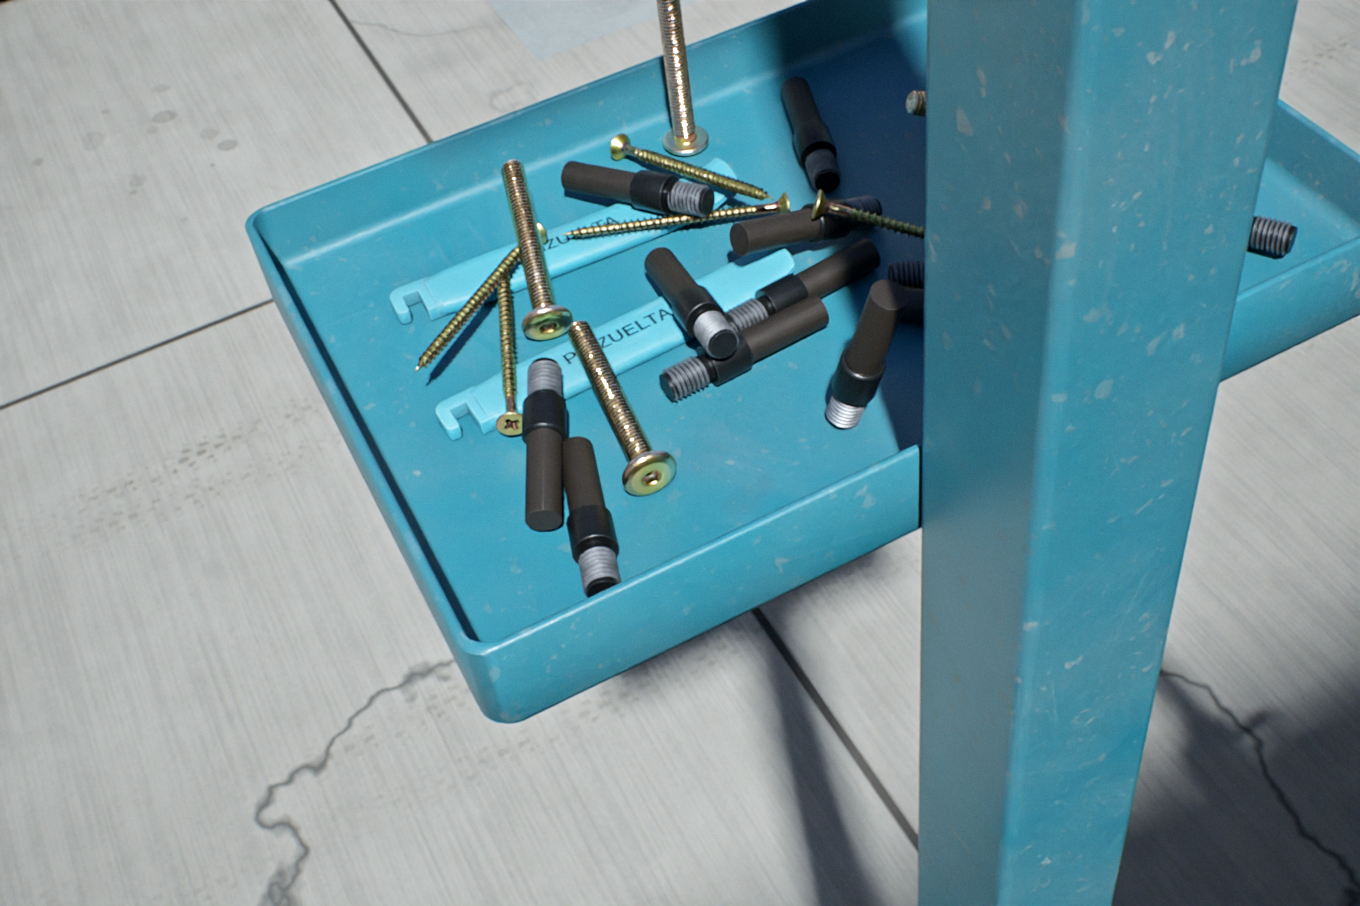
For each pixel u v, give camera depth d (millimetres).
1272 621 1416
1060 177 287
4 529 1651
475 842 1347
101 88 2205
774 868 1302
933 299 357
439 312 491
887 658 1431
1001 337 334
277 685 1480
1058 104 277
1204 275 323
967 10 292
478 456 451
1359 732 1332
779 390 457
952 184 326
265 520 1622
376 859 1345
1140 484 365
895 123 537
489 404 457
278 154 2055
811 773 1359
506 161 534
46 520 1654
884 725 1384
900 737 1374
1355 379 1601
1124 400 339
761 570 407
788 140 537
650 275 482
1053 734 430
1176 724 1355
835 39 567
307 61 2198
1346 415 1570
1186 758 1332
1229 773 1319
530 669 388
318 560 1579
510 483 443
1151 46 271
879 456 436
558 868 1322
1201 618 1425
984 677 425
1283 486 1518
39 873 1370
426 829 1360
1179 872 1264
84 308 1883
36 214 2020
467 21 2226
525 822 1355
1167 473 368
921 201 508
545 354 470
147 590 1575
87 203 2025
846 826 1322
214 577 1577
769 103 552
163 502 1654
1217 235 316
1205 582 1452
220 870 1354
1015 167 300
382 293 504
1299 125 482
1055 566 371
